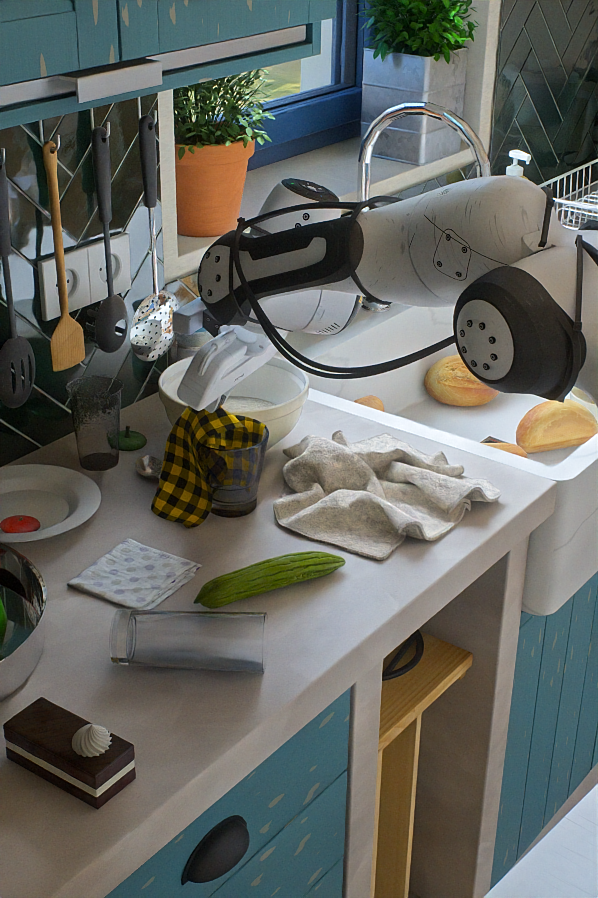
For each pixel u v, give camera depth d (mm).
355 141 2578
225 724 1275
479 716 1896
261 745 1287
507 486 1721
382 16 2361
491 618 1813
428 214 1146
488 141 2598
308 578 1494
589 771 2387
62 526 1577
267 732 1289
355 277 1206
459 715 1920
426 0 2319
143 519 1630
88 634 1407
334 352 2147
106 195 1661
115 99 1313
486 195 1098
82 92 1245
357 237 1200
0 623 1334
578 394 2386
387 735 1696
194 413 1617
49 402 1783
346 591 1490
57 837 1135
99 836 1137
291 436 1845
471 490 1632
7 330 1680
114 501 1670
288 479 1681
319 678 1346
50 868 1103
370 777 1594
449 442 1835
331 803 1535
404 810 1897
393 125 2416
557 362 1018
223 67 1432
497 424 2346
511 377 1034
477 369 1058
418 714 1759
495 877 2120
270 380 1858
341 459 1664
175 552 1561
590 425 2209
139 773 1210
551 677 2055
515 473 1754
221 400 1597
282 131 2380
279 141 2381
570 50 2756
